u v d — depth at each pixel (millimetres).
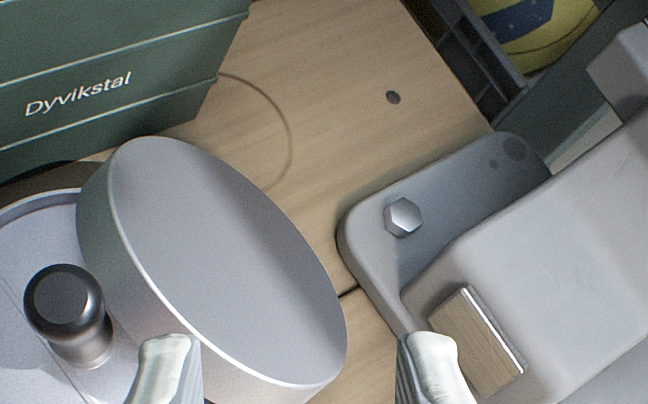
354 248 471
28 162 415
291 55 507
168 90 429
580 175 445
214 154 471
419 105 532
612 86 441
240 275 397
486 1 871
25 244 397
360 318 477
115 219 356
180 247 376
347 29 527
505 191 519
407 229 476
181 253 375
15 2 313
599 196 444
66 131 407
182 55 407
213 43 413
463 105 545
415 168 518
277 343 390
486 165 519
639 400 514
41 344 394
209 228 399
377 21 538
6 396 389
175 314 352
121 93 407
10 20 320
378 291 472
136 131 447
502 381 440
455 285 438
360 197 498
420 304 463
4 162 404
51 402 392
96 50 367
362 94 518
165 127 461
